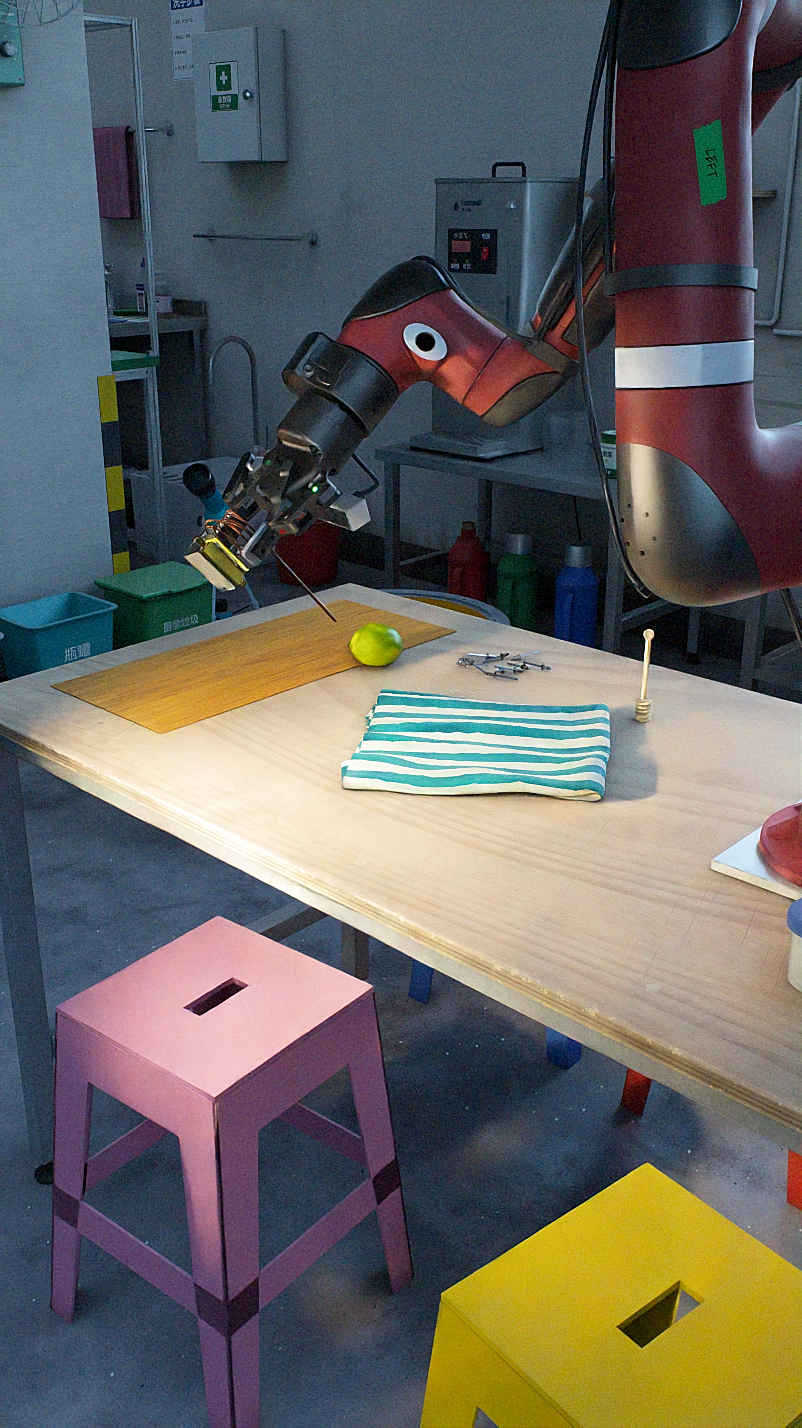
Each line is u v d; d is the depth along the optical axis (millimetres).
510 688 1641
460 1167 1904
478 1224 1799
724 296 971
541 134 3924
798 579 1083
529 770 1386
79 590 3572
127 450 5824
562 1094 2057
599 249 1184
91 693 1626
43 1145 1848
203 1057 1416
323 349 1274
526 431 3814
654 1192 1223
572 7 3741
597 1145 1947
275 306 4919
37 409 3340
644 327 988
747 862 1191
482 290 3743
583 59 3761
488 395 1294
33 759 1552
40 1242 1771
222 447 5359
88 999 1519
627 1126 1986
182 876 2717
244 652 1768
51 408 3369
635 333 995
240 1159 1402
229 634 1840
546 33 3821
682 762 1427
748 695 1615
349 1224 1580
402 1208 1666
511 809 1320
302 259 4755
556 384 1279
